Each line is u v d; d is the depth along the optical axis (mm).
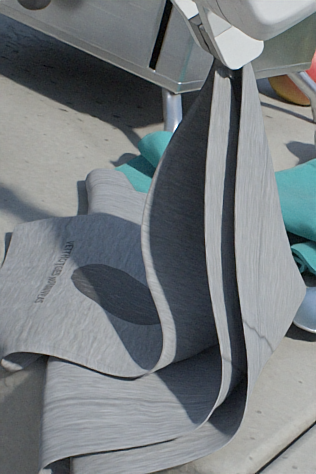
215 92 445
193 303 455
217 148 444
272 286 467
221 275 436
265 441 432
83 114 715
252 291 445
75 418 405
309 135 837
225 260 442
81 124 697
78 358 422
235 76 470
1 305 451
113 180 591
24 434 439
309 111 901
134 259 515
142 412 415
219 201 442
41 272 481
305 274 593
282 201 603
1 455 447
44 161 621
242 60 447
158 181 461
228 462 410
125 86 801
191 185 477
